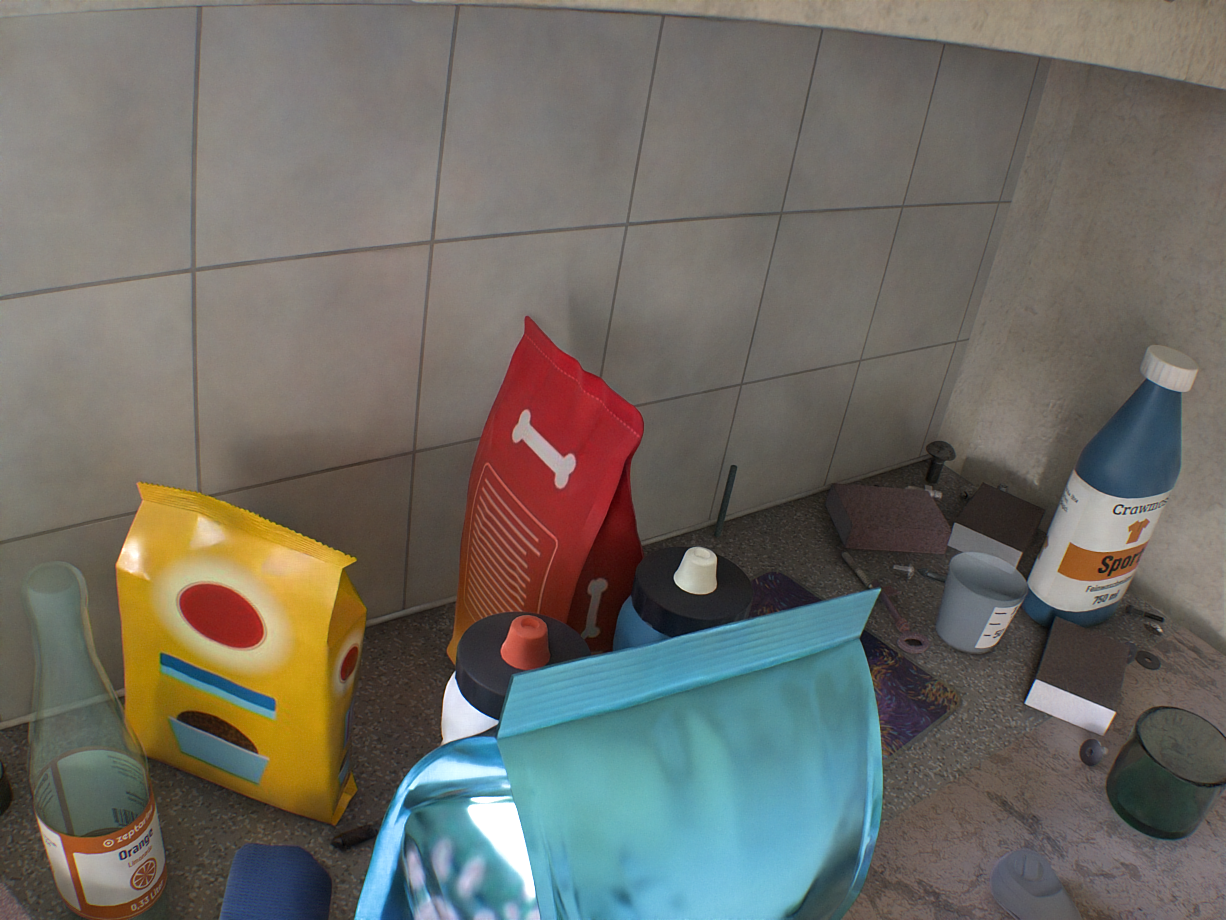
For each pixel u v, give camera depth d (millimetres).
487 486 683
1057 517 901
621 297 786
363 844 626
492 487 678
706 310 847
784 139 803
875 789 446
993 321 1122
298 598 561
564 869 343
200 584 572
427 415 734
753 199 816
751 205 818
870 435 1080
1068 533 888
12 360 537
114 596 650
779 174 819
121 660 676
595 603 660
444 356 718
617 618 673
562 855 343
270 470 678
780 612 406
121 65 497
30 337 538
